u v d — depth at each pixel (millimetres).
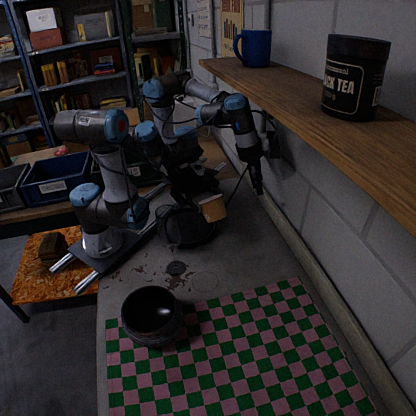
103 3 2715
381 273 495
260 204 1026
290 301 689
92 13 2613
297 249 789
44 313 1631
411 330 421
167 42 3153
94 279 758
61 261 801
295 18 595
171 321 561
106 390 516
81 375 1316
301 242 777
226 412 480
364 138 303
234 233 907
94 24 2690
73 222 1226
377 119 358
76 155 1285
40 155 1582
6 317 1585
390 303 475
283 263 795
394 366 466
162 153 774
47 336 1497
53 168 1291
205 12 1301
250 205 1023
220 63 734
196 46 1696
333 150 284
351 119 346
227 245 865
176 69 2285
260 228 921
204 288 738
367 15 388
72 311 1654
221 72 625
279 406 482
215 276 770
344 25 448
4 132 2904
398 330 455
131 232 889
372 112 341
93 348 1453
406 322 433
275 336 613
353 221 564
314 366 544
